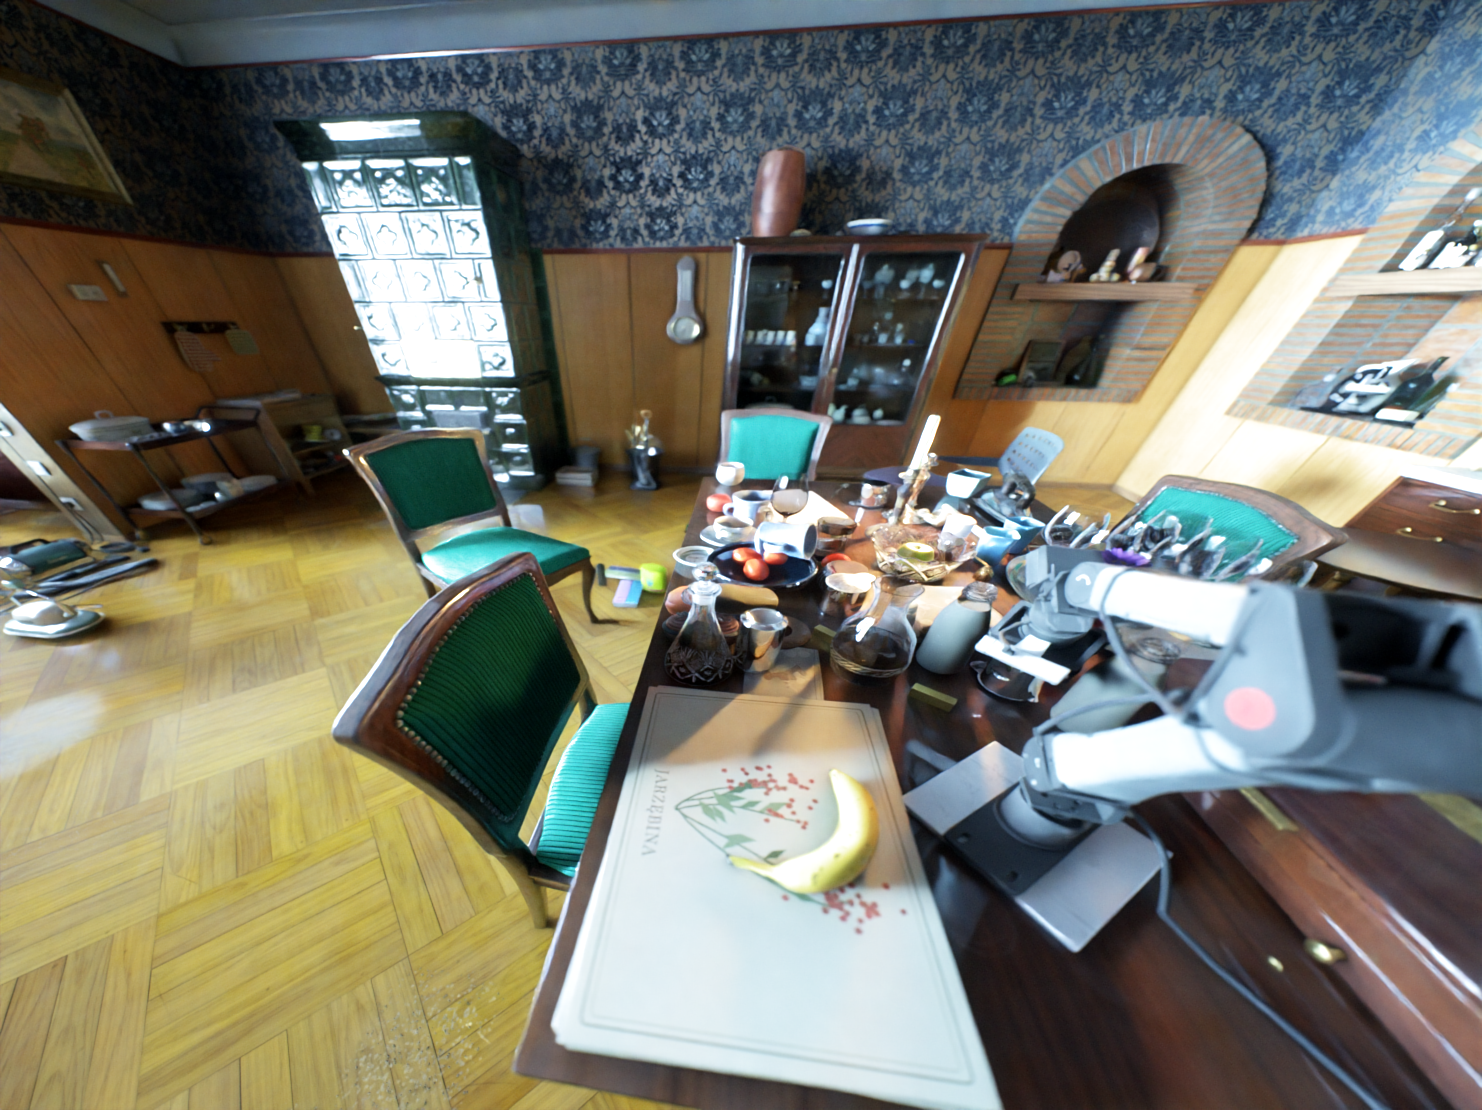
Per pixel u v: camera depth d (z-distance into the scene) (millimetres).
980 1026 373
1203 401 2923
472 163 2298
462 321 2787
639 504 3234
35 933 973
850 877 426
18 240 2146
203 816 1203
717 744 582
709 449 3773
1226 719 275
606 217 2890
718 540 1174
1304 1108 335
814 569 953
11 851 1122
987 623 670
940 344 2713
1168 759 329
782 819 495
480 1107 761
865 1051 339
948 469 3627
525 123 2657
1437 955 347
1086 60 2252
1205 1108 335
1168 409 3158
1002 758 591
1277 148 2355
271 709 1532
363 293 2756
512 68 2521
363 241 2581
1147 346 2932
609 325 3271
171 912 1009
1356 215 2285
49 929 980
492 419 3175
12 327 2157
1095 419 3261
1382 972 373
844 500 1457
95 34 2325
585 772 836
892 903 425
